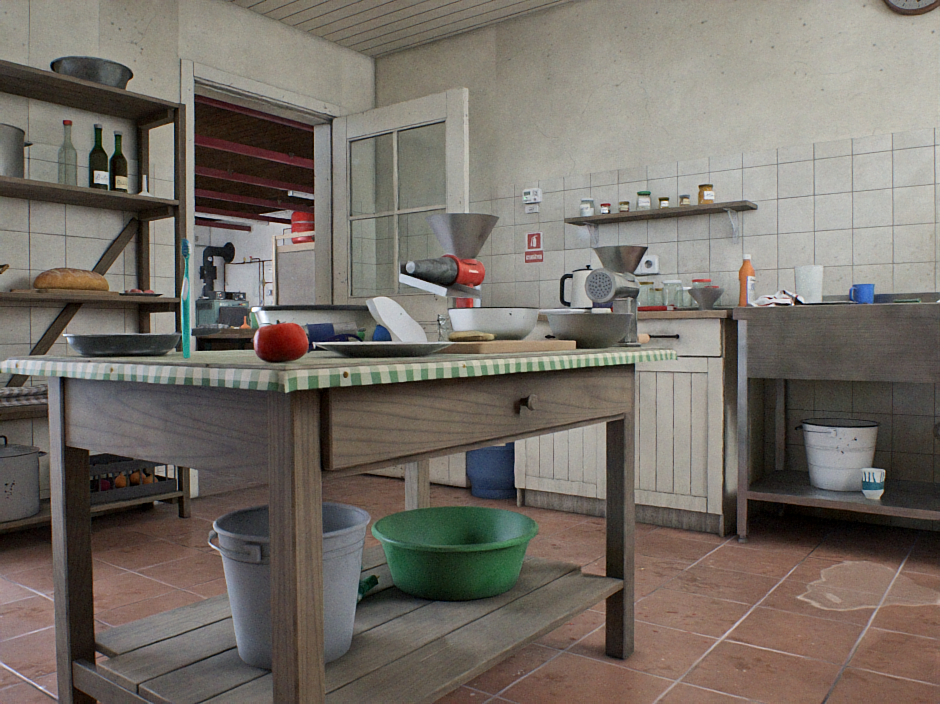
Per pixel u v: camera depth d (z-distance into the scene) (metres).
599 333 1.742
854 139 3.177
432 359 1.171
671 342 3.087
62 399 1.434
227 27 3.913
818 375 2.725
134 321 3.531
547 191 4.065
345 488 4.005
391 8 4.032
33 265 3.159
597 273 1.882
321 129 4.615
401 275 2.109
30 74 2.839
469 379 1.333
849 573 2.520
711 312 2.968
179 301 3.325
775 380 3.392
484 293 4.320
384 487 4.028
